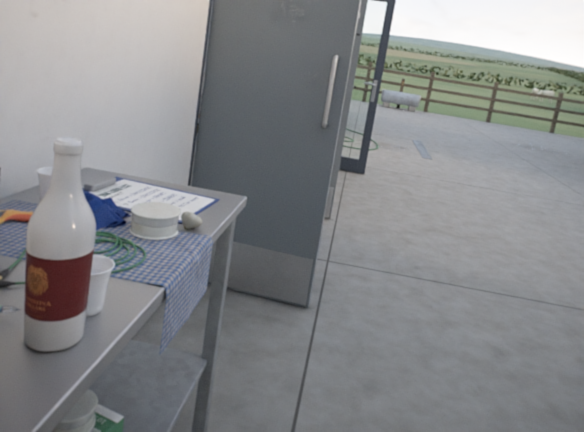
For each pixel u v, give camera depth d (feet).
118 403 4.192
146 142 6.322
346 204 14.679
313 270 8.194
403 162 22.645
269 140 8.005
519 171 25.230
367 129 18.586
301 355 7.031
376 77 18.243
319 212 8.027
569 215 17.708
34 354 2.144
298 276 8.254
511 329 8.755
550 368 7.719
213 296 4.830
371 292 9.307
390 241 12.175
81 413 3.387
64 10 4.197
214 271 4.786
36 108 4.059
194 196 4.531
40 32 3.944
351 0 7.446
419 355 7.500
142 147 6.228
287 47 7.729
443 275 10.631
